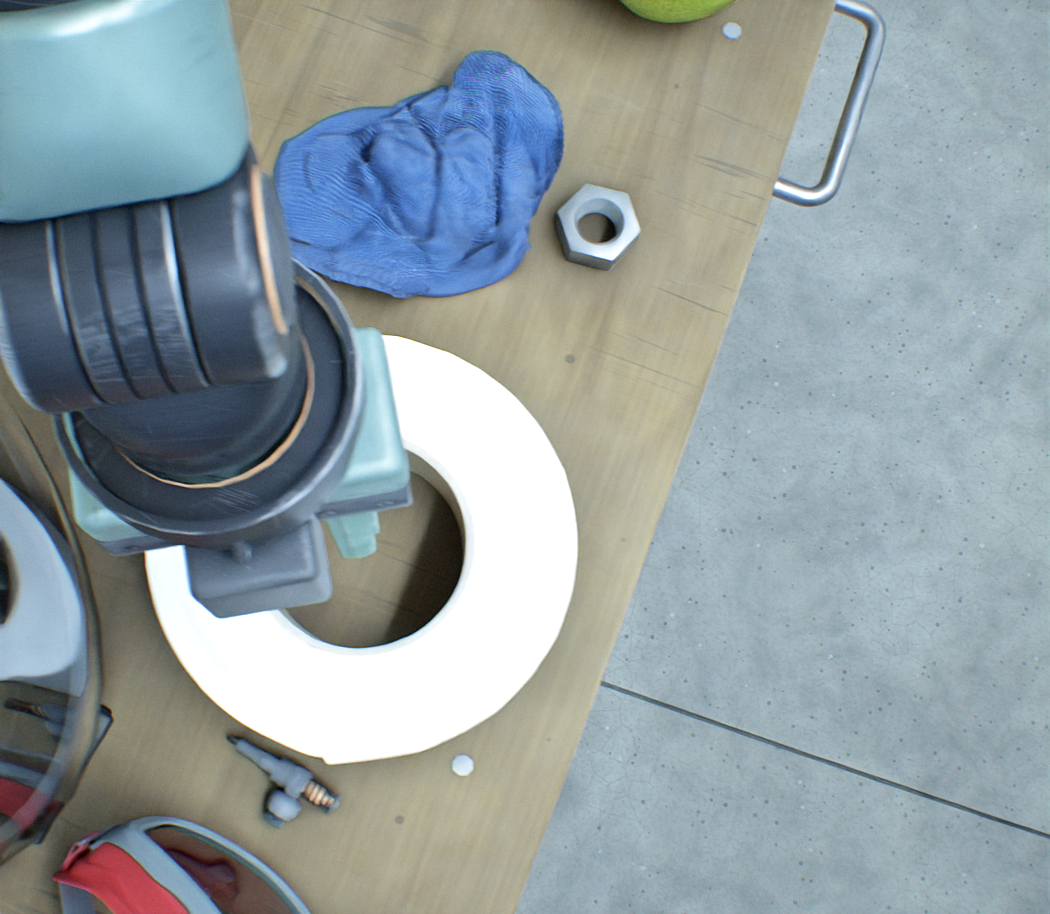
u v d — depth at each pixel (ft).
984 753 4.767
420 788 1.778
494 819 1.777
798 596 4.819
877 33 2.207
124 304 0.726
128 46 0.642
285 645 1.623
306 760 1.776
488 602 1.646
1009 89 5.165
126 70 0.647
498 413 1.681
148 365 0.752
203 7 0.671
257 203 0.754
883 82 5.137
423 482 1.839
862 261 5.019
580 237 1.846
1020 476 4.928
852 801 4.718
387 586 1.816
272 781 1.769
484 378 1.686
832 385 4.941
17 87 0.640
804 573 4.832
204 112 0.691
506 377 1.866
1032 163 5.121
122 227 0.722
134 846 1.553
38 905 1.727
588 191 1.857
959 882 4.692
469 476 1.668
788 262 5.003
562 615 1.648
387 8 1.940
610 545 1.839
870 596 4.832
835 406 4.930
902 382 4.957
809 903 4.656
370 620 1.808
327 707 1.615
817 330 4.969
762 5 1.972
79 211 0.717
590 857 4.645
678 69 1.948
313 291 1.871
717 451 4.882
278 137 1.902
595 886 4.631
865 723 4.762
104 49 0.636
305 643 1.627
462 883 1.762
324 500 1.064
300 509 0.995
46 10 0.628
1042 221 5.086
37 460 1.816
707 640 4.779
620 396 1.871
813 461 4.895
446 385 1.682
